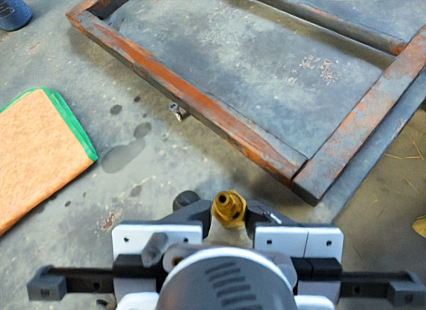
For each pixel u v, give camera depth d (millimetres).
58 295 108
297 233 119
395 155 1068
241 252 94
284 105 256
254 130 220
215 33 322
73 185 254
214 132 251
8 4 373
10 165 269
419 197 980
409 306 109
